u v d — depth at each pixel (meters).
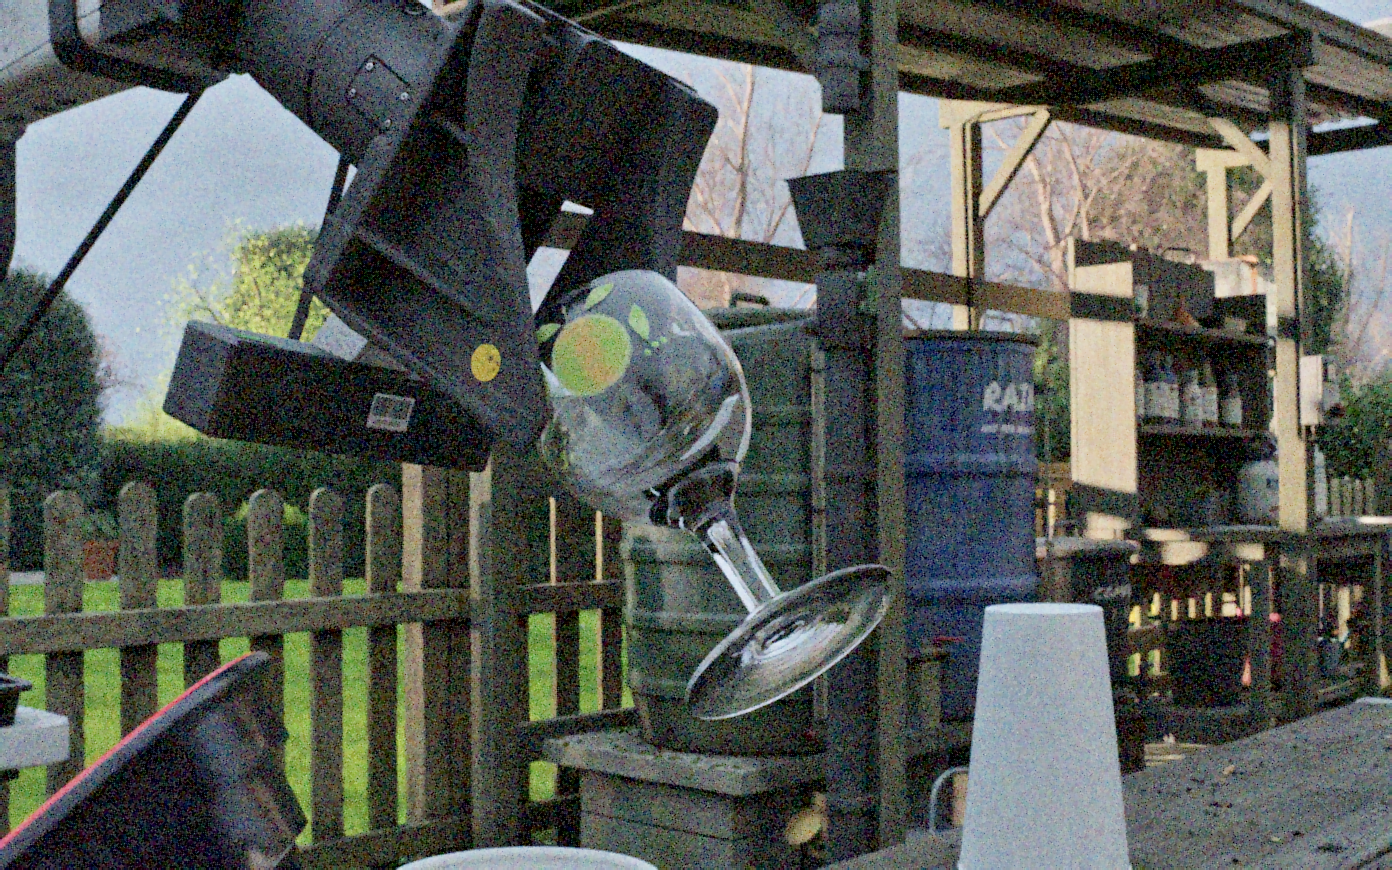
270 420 0.473
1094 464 4.718
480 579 3.491
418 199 0.450
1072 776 0.774
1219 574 5.474
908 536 3.656
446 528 3.615
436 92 0.432
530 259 0.525
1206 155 6.390
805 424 3.216
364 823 4.498
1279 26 4.143
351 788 5.111
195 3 0.518
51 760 1.712
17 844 0.198
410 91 0.461
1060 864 0.768
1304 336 4.190
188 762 0.235
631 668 3.381
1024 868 0.772
